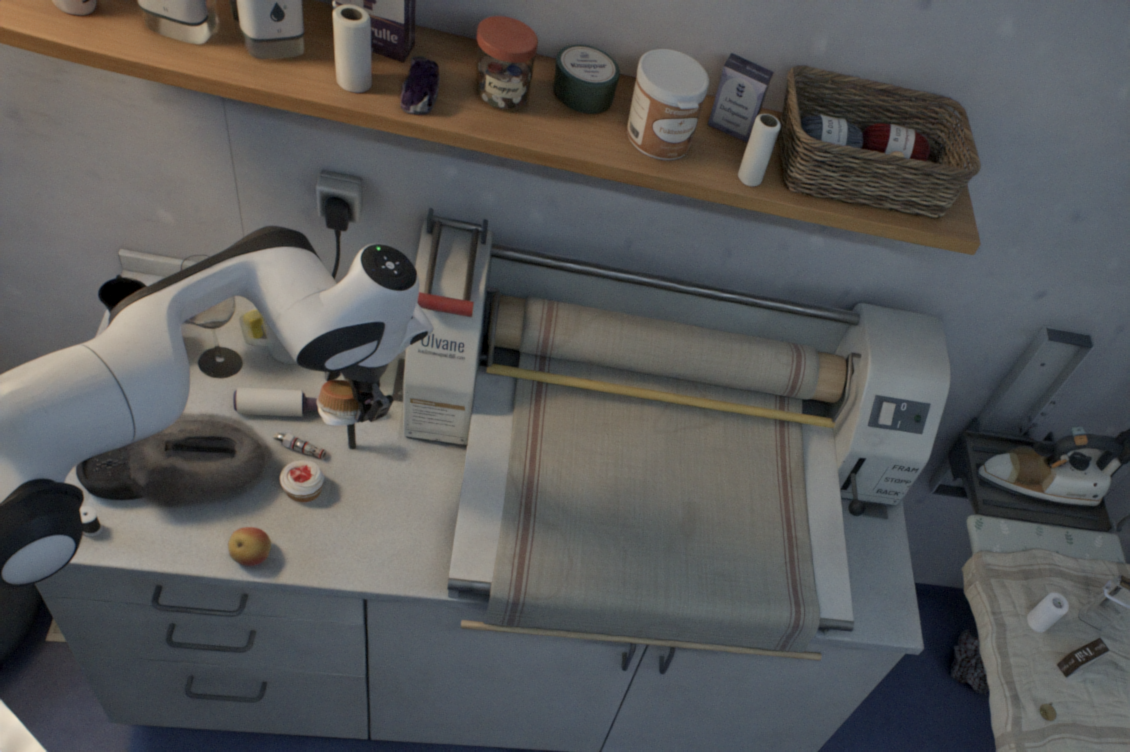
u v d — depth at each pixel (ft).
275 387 6.049
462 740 7.472
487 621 5.567
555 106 4.995
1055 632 6.378
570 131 4.927
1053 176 5.885
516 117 4.874
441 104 4.779
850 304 6.651
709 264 6.337
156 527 5.405
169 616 5.840
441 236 5.704
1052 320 6.837
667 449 6.131
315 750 7.586
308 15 4.857
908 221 5.271
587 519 5.723
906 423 6.268
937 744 9.008
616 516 5.786
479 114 4.814
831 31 5.127
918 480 8.293
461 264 5.634
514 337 5.918
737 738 7.627
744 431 6.372
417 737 7.395
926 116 5.402
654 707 7.115
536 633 5.659
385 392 6.236
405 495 5.894
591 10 5.006
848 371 6.238
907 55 5.245
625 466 5.986
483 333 5.985
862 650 6.481
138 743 7.299
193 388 5.901
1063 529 6.875
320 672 6.500
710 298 6.337
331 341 4.109
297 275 4.104
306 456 5.860
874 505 6.787
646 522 5.819
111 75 5.238
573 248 6.207
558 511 5.700
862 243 6.238
